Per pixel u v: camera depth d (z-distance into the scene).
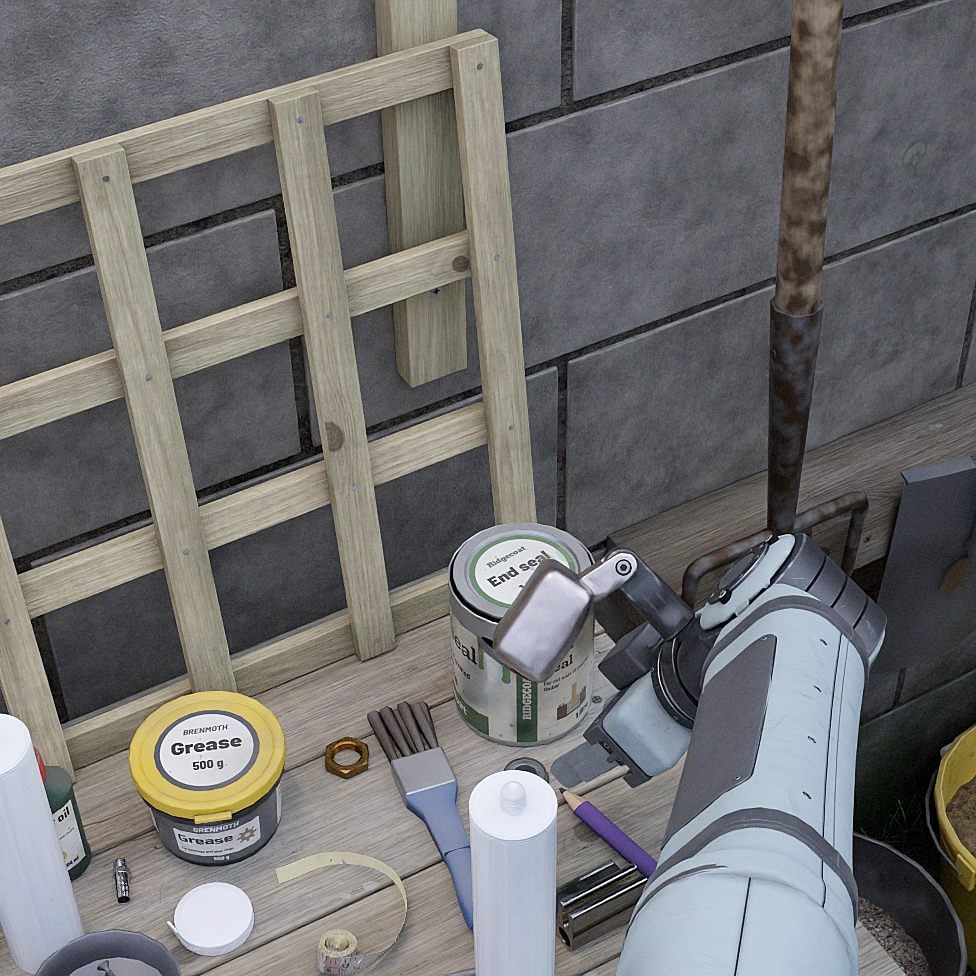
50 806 1.192
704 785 0.813
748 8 1.353
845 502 1.579
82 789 1.309
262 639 1.482
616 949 1.203
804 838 0.734
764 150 1.449
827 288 1.589
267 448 1.365
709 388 1.586
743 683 0.896
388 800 1.298
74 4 1.080
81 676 1.403
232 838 1.235
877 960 1.193
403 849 1.266
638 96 1.349
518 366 1.331
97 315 1.218
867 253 1.589
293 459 1.390
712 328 1.542
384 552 1.496
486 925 1.087
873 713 2.067
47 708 1.266
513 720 1.311
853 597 1.027
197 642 1.304
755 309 1.556
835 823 0.775
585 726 1.346
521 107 1.299
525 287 1.403
